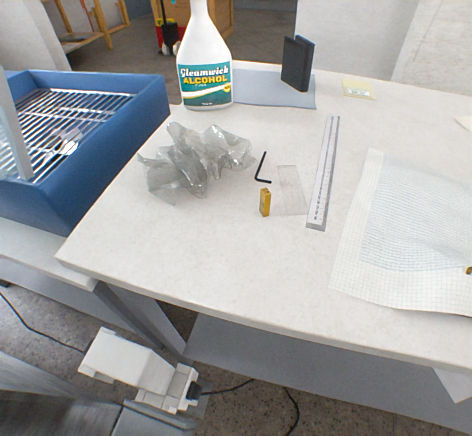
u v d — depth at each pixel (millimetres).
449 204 365
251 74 670
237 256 326
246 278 307
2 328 987
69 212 482
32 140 760
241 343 796
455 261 273
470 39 1107
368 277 305
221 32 3173
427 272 283
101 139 524
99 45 3412
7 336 967
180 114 541
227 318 295
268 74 670
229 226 355
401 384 705
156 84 665
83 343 963
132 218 363
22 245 522
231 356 771
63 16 3023
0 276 925
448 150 471
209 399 854
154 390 437
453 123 538
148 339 845
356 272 309
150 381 414
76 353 937
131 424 295
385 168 405
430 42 1160
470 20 1061
